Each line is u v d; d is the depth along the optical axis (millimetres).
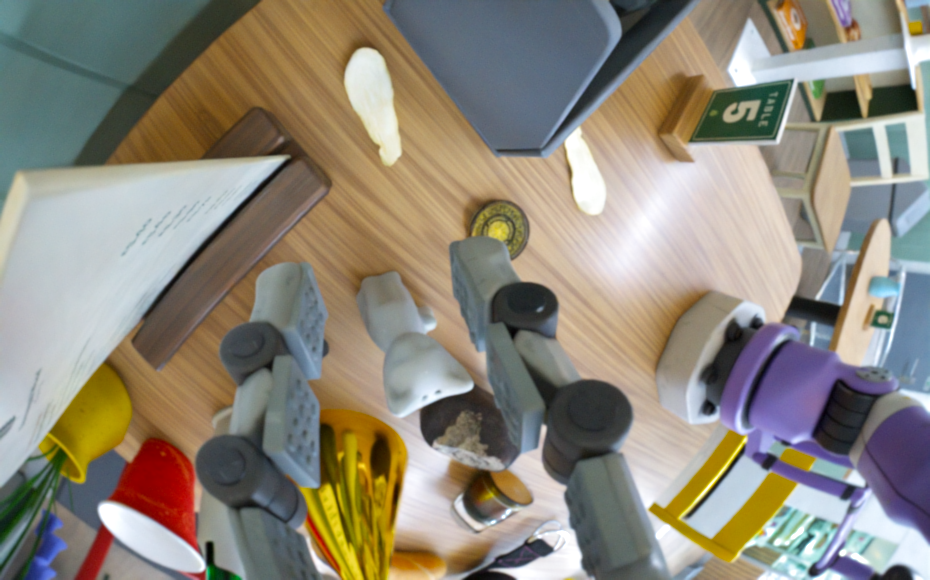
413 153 247
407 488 231
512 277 79
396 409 129
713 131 303
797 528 895
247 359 52
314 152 222
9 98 70
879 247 764
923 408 93
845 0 1386
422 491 235
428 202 250
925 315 1189
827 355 227
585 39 119
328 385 216
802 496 1073
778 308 446
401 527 224
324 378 215
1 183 77
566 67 137
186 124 188
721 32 1548
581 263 298
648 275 329
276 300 66
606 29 109
